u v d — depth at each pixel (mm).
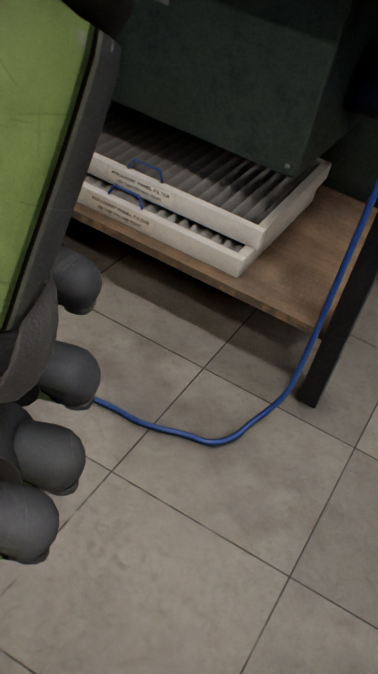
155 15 1168
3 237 69
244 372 1361
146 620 940
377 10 1163
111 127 1538
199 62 1175
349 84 1234
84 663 880
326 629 985
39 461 144
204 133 1242
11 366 80
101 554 1000
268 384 1350
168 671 895
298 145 1169
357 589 1045
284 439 1248
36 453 144
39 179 68
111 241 1608
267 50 1109
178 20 1153
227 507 1109
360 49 1185
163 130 1558
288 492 1158
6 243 69
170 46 1185
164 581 989
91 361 158
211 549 1044
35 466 144
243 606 985
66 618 919
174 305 1476
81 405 162
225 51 1143
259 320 1499
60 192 72
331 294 1085
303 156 1184
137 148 1476
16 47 61
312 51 1076
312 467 1211
